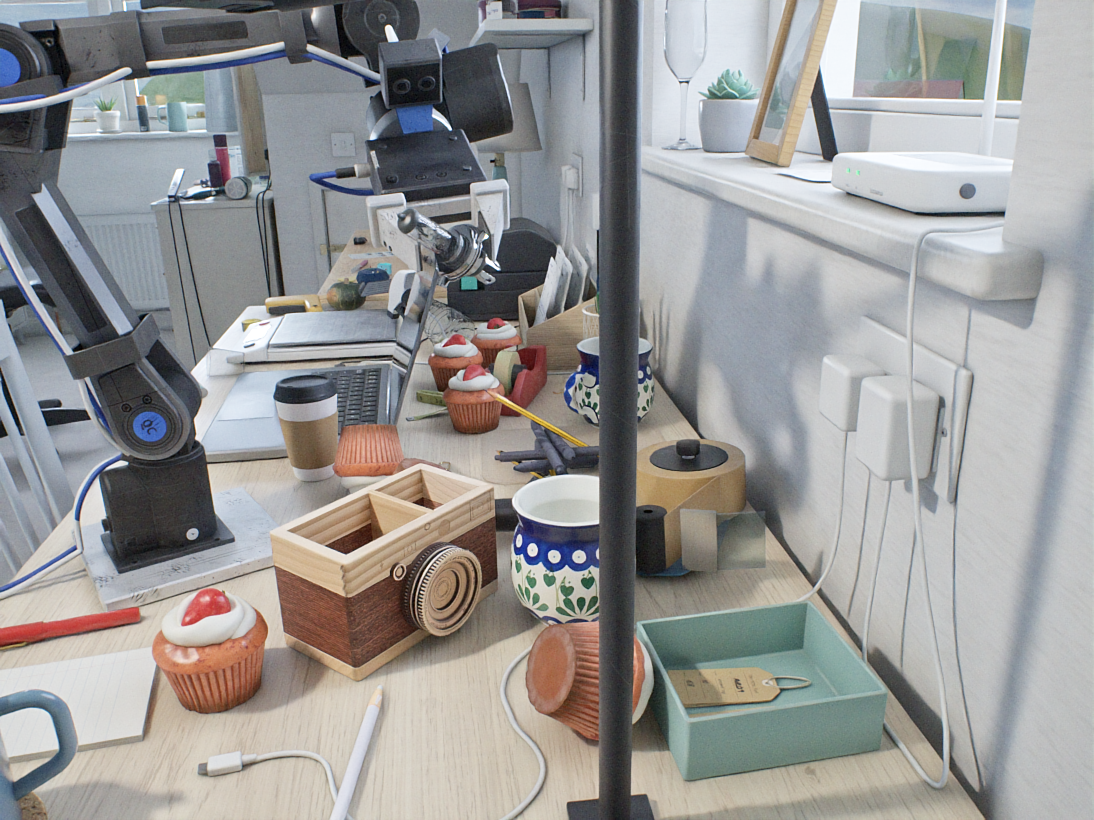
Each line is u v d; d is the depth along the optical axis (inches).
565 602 26.20
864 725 21.89
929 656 23.71
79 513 30.32
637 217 15.04
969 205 22.77
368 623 25.06
